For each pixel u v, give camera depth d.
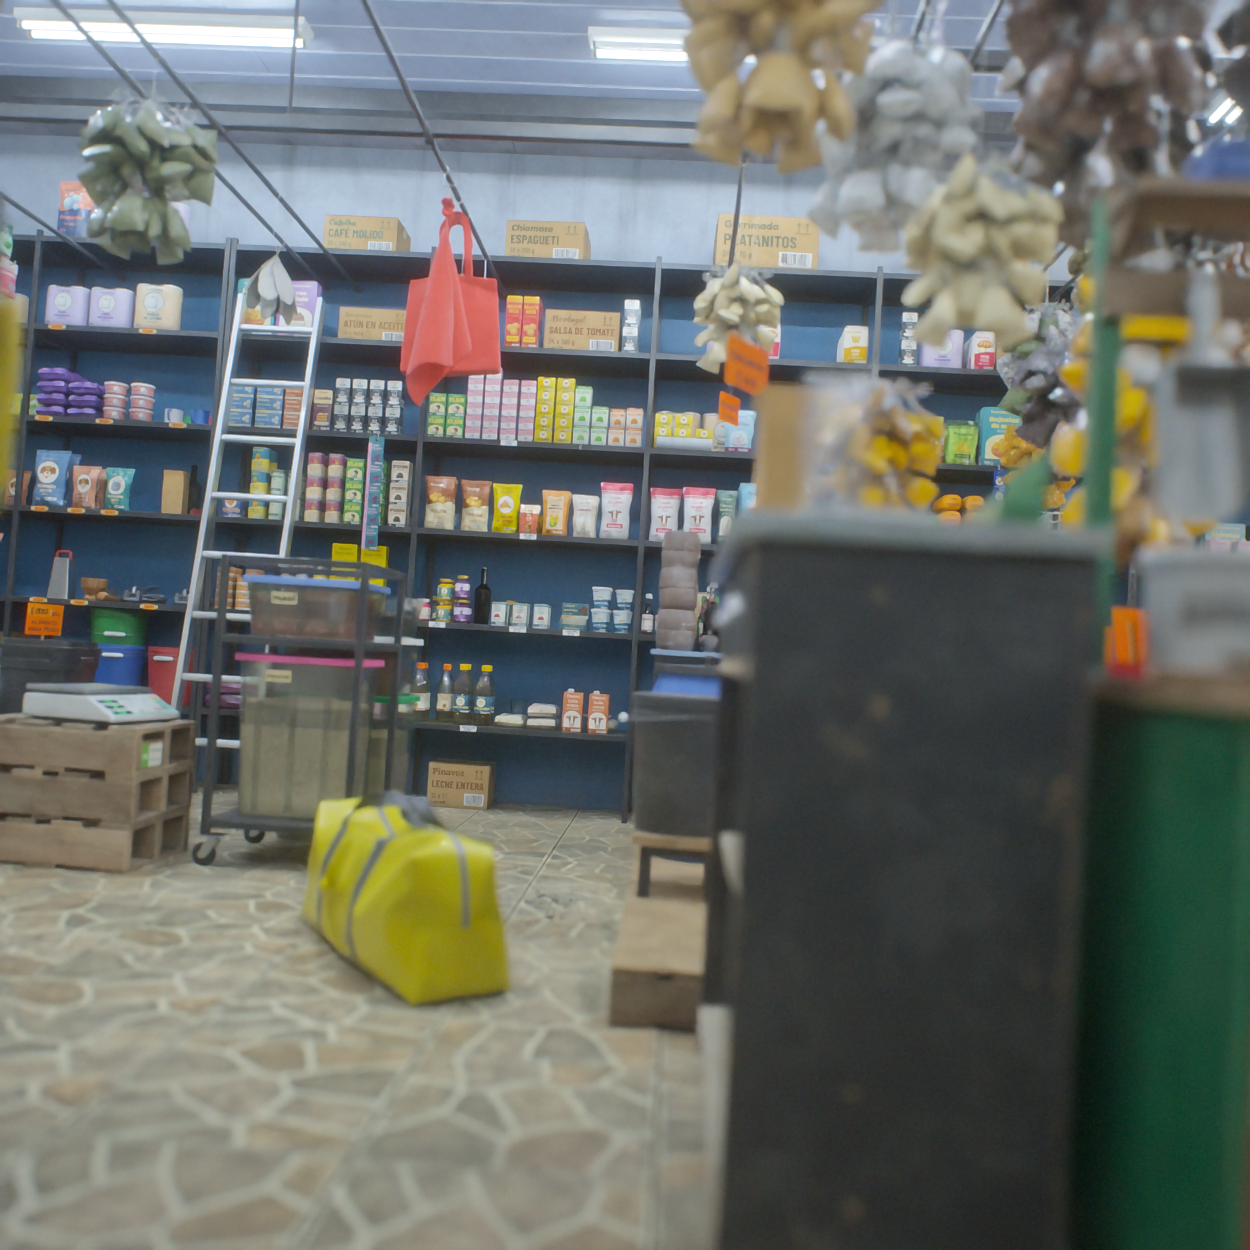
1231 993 1.113
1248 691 1.086
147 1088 1.828
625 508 5.147
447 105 5.035
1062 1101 1.282
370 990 2.413
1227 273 1.535
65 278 5.725
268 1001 2.299
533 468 5.565
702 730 2.930
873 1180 1.288
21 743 3.420
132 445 5.671
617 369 5.470
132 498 5.660
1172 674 1.260
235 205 5.696
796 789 1.310
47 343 5.662
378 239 5.298
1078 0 2.146
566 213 5.610
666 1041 2.208
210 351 5.617
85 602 5.222
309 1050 2.041
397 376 5.618
